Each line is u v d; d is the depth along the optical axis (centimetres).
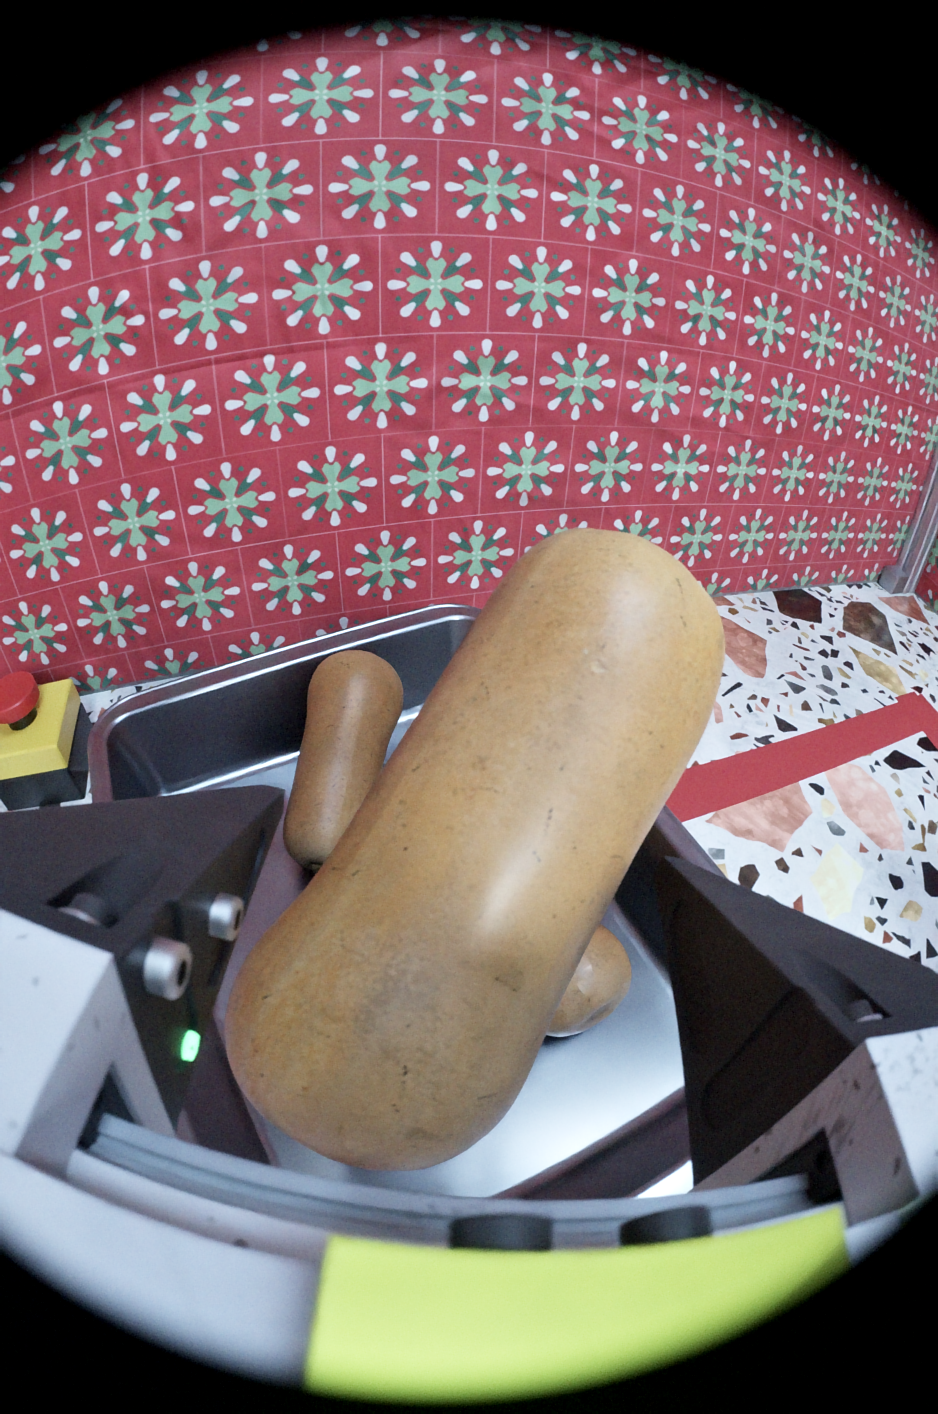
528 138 25.2
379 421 37.6
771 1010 6.3
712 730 43.3
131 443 33.5
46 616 39.4
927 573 58.3
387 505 42.1
